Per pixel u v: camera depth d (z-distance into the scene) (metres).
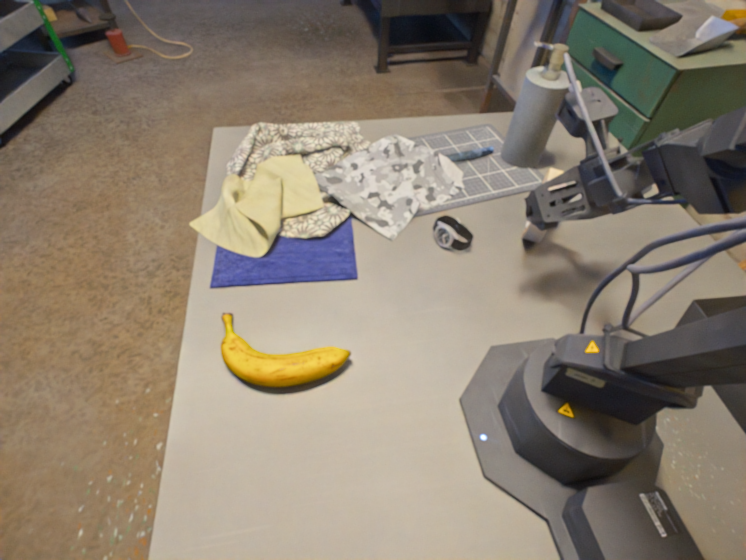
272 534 0.387
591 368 0.320
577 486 0.413
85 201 1.708
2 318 1.339
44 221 1.626
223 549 0.379
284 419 0.456
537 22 2.077
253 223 0.632
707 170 0.292
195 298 0.557
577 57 1.341
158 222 1.643
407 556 0.380
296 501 0.405
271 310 0.548
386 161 0.717
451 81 2.501
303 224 0.636
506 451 0.433
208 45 2.709
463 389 0.486
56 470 1.058
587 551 0.361
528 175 0.753
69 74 2.390
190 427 0.448
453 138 0.824
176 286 1.443
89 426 1.130
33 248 1.534
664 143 0.344
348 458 0.432
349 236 0.636
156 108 2.190
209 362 0.497
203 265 0.595
